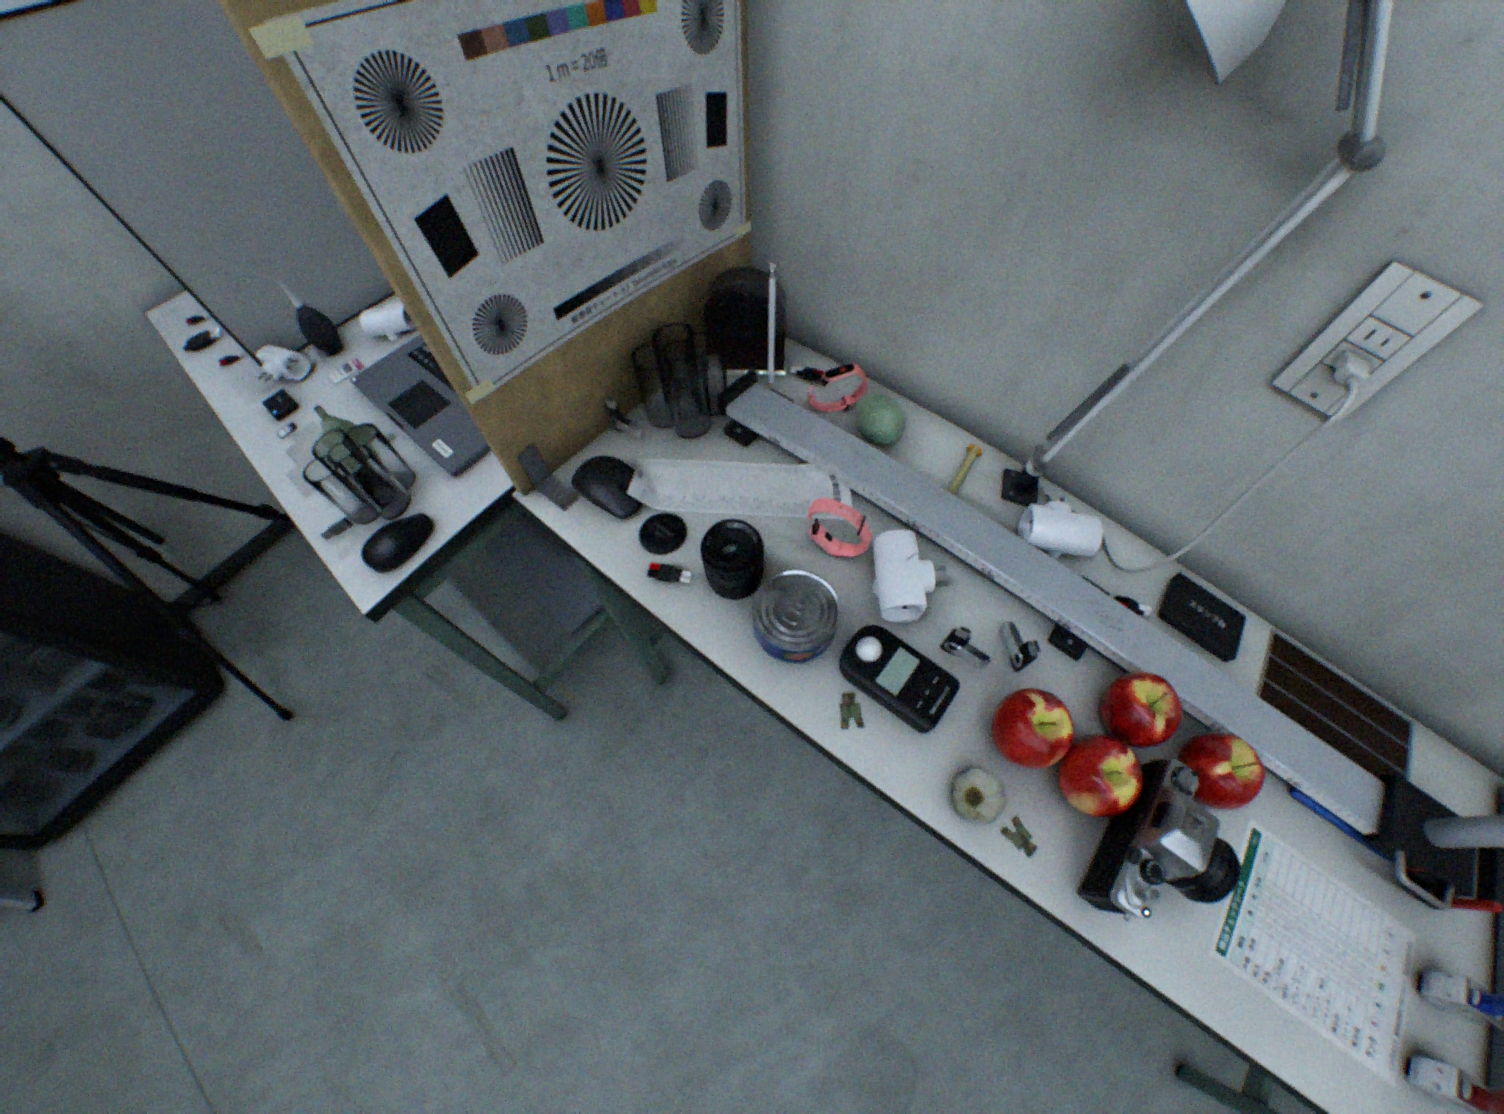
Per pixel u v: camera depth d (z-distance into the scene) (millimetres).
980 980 991
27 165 694
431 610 702
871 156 488
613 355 588
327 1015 903
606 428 656
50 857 996
